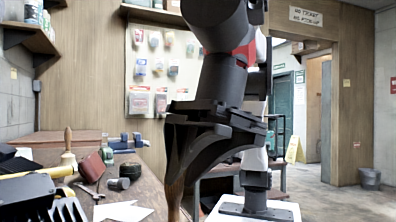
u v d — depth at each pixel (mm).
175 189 298
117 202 575
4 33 1385
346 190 3424
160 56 2482
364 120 3796
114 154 1199
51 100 2121
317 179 3970
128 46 2356
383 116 3758
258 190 640
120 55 2349
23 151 656
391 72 3661
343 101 3605
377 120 3839
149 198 604
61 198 328
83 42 2221
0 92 1368
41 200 272
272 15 3081
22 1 1723
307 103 5193
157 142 2493
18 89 1664
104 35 2292
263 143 259
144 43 2417
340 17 3580
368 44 3835
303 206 2826
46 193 275
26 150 663
